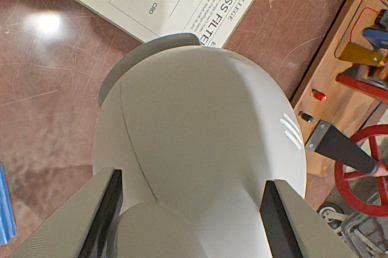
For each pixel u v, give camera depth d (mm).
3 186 413
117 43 397
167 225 72
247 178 82
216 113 88
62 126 422
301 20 467
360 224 1931
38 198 458
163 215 75
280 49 477
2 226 421
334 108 537
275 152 89
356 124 573
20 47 364
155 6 389
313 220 63
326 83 507
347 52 480
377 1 468
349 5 460
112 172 77
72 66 392
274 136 91
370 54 444
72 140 435
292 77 508
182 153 84
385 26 479
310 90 502
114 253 62
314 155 573
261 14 442
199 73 97
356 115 563
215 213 80
